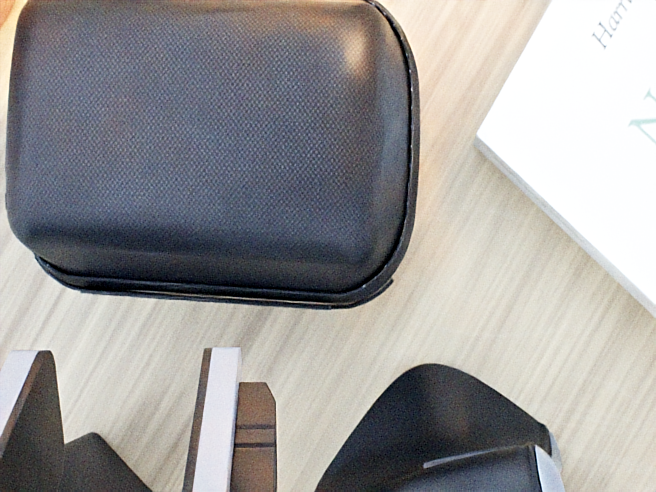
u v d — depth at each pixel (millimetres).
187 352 320
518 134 289
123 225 252
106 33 251
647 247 283
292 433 315
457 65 313
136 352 323
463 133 312
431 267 311
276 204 243
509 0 312
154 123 246
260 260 255
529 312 307
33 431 137
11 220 260
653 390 301
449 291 310
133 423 322
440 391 298
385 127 251
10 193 257
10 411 131
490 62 312
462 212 311
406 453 290
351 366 313
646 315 302
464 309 309
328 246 246
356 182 243
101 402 323
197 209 246
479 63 312
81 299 326
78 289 291
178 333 321
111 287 286
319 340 315
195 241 252
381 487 274
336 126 241
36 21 256
